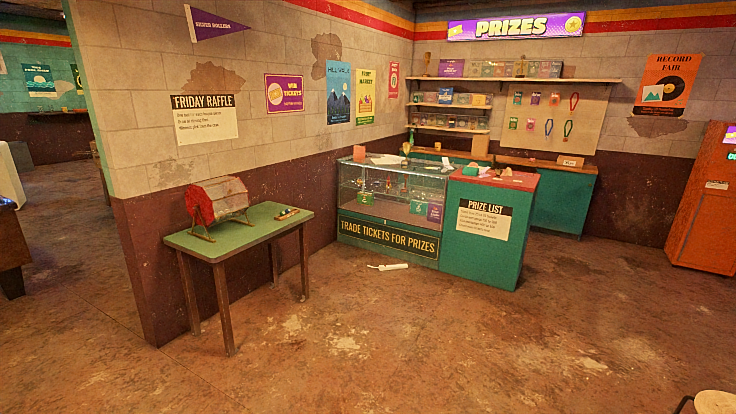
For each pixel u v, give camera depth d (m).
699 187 3.232
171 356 2.212
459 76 4.314
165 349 2.268
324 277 3.164
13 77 6.353
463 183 2.951
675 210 3.746
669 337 2.499
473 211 2.977
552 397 1.986
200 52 2.124
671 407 1.942
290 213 2.511
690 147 3.536
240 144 2.520
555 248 3.863
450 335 2.463
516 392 2.013
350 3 3.310
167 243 2.095
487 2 4.008
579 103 3.890
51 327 2.442
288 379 2.062
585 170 3.781
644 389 2.055
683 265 3.447
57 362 2.143
